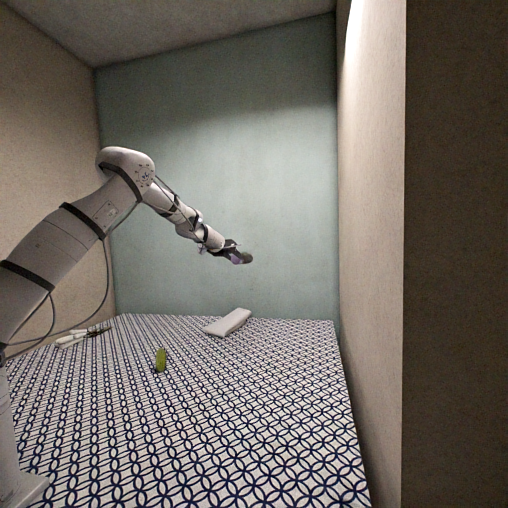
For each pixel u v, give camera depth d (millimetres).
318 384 782
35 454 565
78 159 1525
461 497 391
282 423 626
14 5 1186
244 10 1265
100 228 513
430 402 388
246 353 1012
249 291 1540
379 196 506
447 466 391
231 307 1577
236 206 1507
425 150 357
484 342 363
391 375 450
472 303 362
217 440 582
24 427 651
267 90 1401
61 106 1428
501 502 378
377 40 497
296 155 1399
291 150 1403
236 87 1439
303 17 1321
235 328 1256
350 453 532
